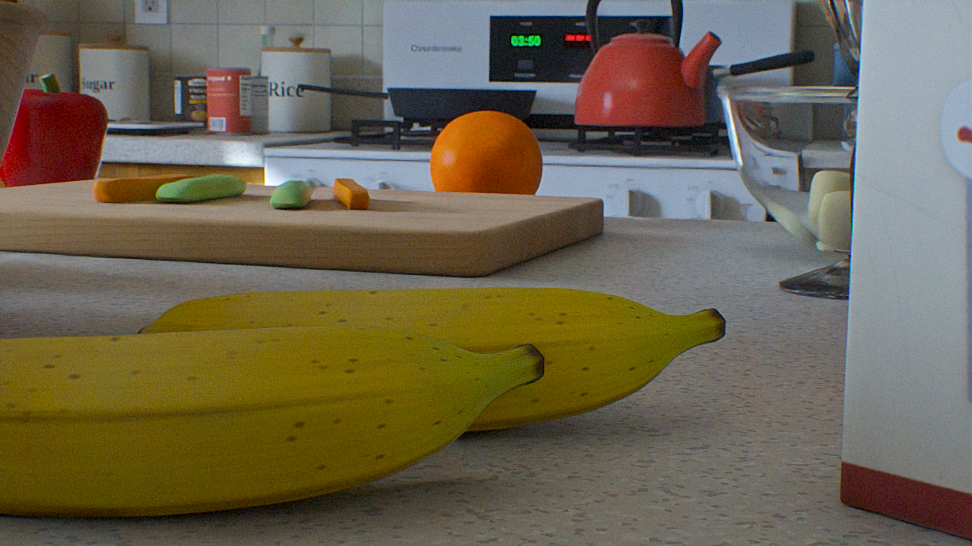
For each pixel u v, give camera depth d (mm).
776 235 943
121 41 3041
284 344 318
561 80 2748
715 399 442
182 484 308
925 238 310
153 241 763
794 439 393
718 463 366
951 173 304
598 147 2224
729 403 436
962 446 306
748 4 2651
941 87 304
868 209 320
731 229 979
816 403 438
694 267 768
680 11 2257
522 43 2757
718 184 2136
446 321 383
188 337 316
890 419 319
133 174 2420
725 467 363
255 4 2961
